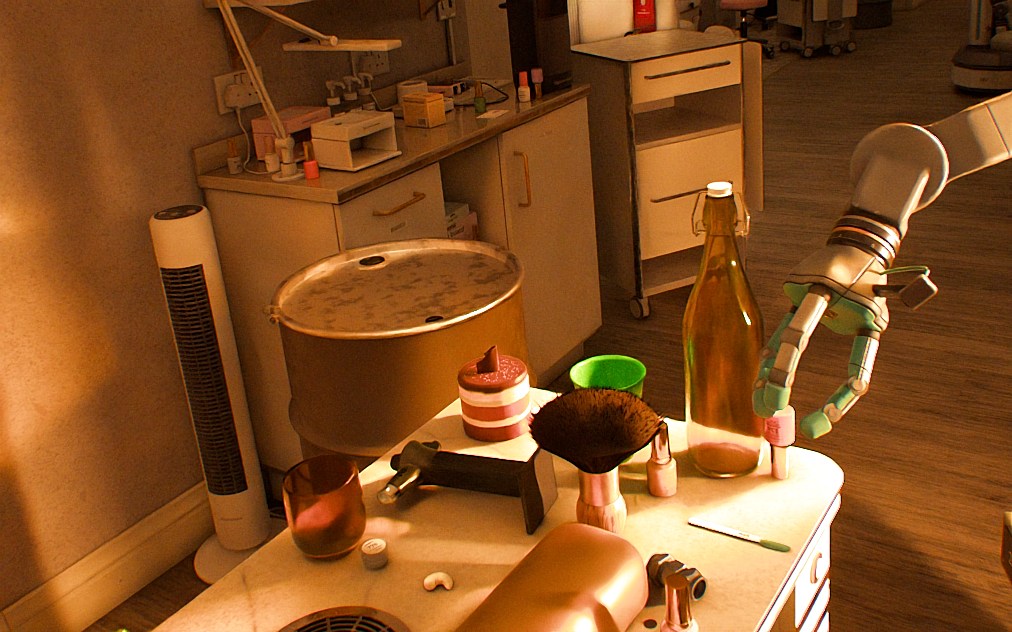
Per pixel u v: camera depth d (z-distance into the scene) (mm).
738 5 7476
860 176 939
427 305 1799
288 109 2405
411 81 2706
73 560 2144
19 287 1978
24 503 2036
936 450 2473
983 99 5333
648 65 3102
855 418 2650
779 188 4569
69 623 2130
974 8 5809
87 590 2158
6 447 1991
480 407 1194
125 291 2179
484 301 1789
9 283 1960
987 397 2683
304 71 2546
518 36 2754
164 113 2213
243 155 2390
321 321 1779
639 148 3168
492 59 3302
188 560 2358
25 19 1930
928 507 2264
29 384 2017
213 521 2430
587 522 988
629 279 3364
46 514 2079
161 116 2207
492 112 2608
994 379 2768
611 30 6207
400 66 2849
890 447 2506
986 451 2447
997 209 4026
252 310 2353
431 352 1689
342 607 948
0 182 1923
